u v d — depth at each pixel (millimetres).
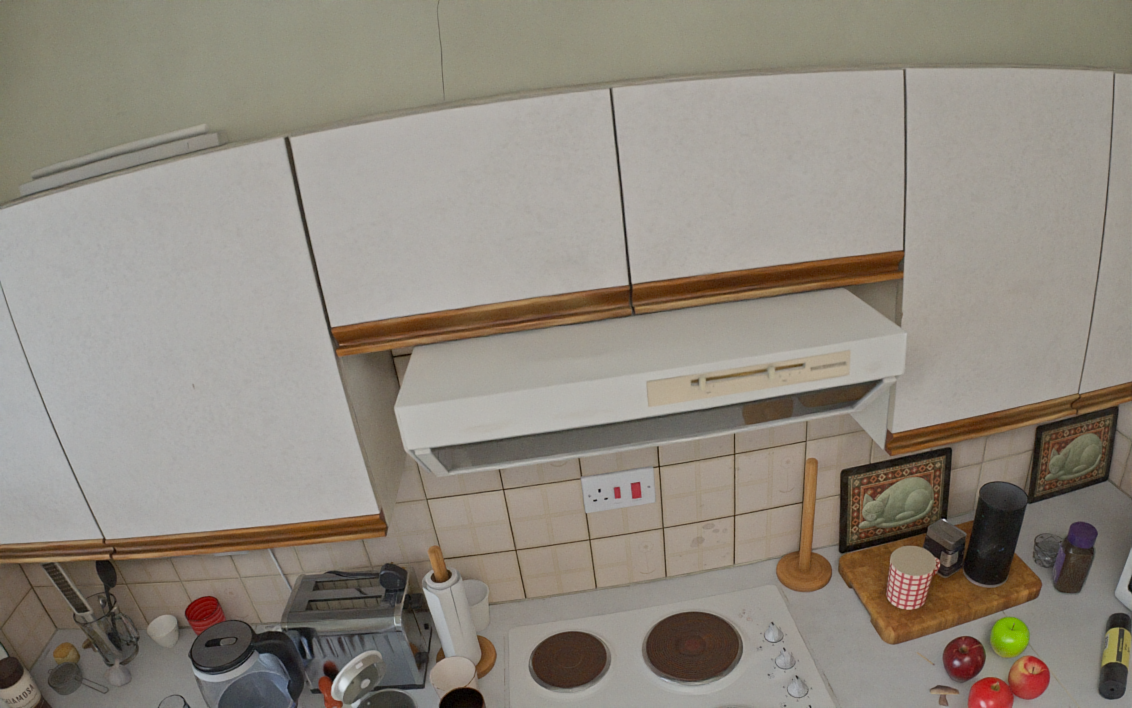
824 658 1196
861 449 1401
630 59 1079
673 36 1070
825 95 823
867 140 849
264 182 801
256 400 908
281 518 983
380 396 1106
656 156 837
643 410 770
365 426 989
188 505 962
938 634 1191
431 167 817
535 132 813
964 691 1054
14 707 1046
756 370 771
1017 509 1152
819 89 820
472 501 1357
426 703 1210
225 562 1367
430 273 866
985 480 1478
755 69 1013
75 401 881
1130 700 925
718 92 812
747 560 1483
